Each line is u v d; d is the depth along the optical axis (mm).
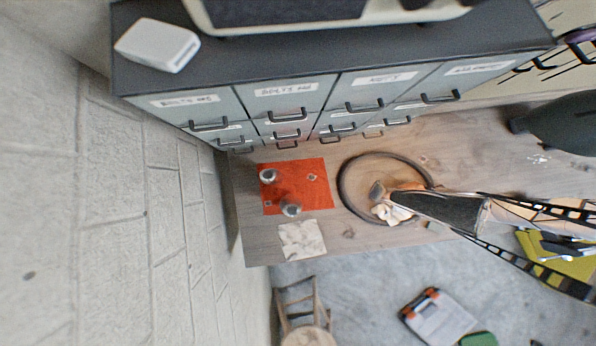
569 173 727
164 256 382
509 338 1346
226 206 815
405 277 1438
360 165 737
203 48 199
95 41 262
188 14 209
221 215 735
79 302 226
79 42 260
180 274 419
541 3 230
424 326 1281
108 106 328
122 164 330
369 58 195
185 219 485
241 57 196
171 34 183
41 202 212
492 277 1436
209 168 719
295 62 194
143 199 360
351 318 1377
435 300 1358
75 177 252
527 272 230
